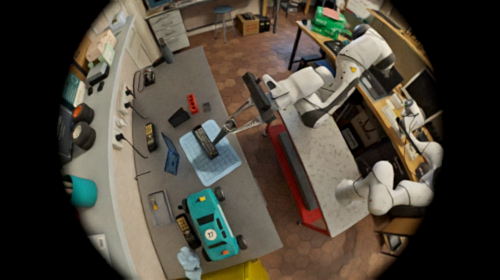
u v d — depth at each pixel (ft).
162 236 1.945
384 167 1.788
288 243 4.291
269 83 1.536
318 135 3.322
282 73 7.122
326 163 3.067
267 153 5.545
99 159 0.960
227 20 8.381
